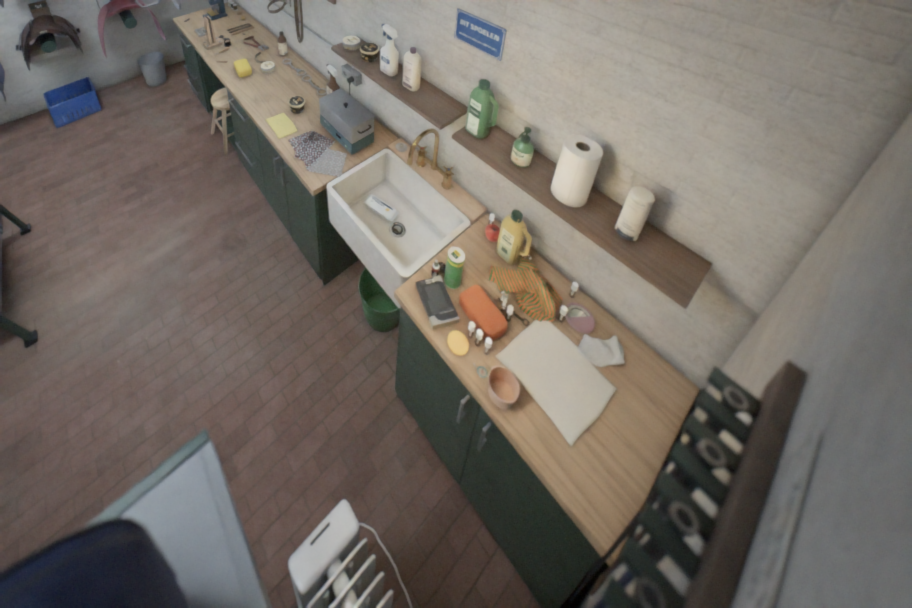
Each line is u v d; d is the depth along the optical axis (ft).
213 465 2.066
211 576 1.770
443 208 6.919
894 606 0.814
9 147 12.398
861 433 1.256
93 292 8.608
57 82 13.853
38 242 9.645
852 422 1.339
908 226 1.801
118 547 1.276
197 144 12.237
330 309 8.164
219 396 7.029
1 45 12.568
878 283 1.763
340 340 7.692
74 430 6.710
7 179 11.325
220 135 12.534
